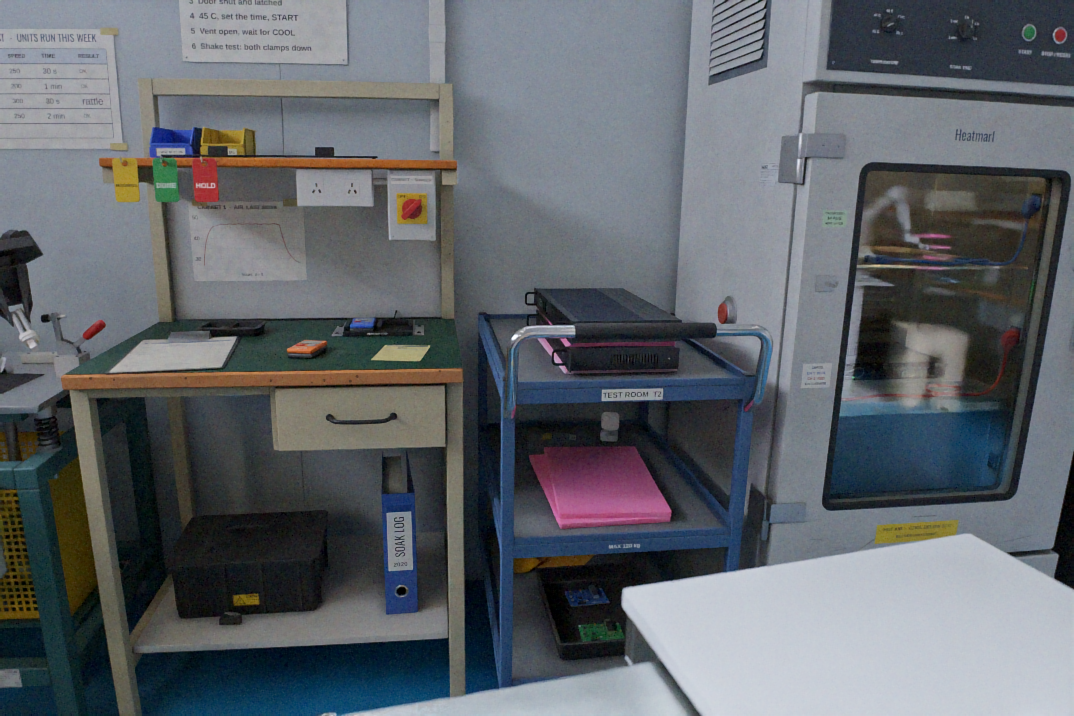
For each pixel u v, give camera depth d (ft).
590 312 5.108
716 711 2.079
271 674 6.132
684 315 6.809
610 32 6.586
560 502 5.273
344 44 6.312
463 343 7.088
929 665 2.279
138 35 6.091
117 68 6.129
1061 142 4.701
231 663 6.254
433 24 6.295
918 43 4.418
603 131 6.786
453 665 5.649
